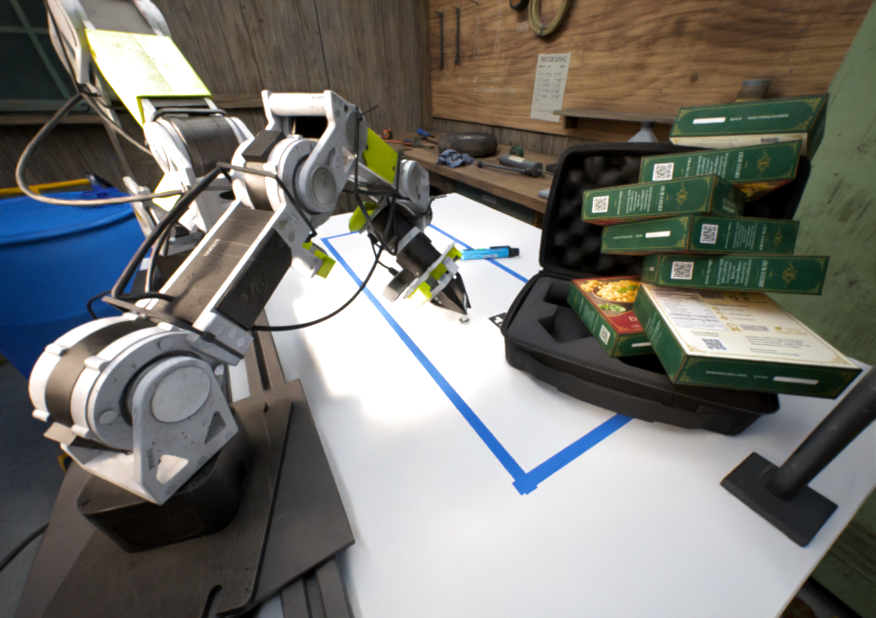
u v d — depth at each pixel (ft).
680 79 4.221
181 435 0.768
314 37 7.342
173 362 0.725
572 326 1.793
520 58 6.130
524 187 4.385
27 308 3.456
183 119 1.115
